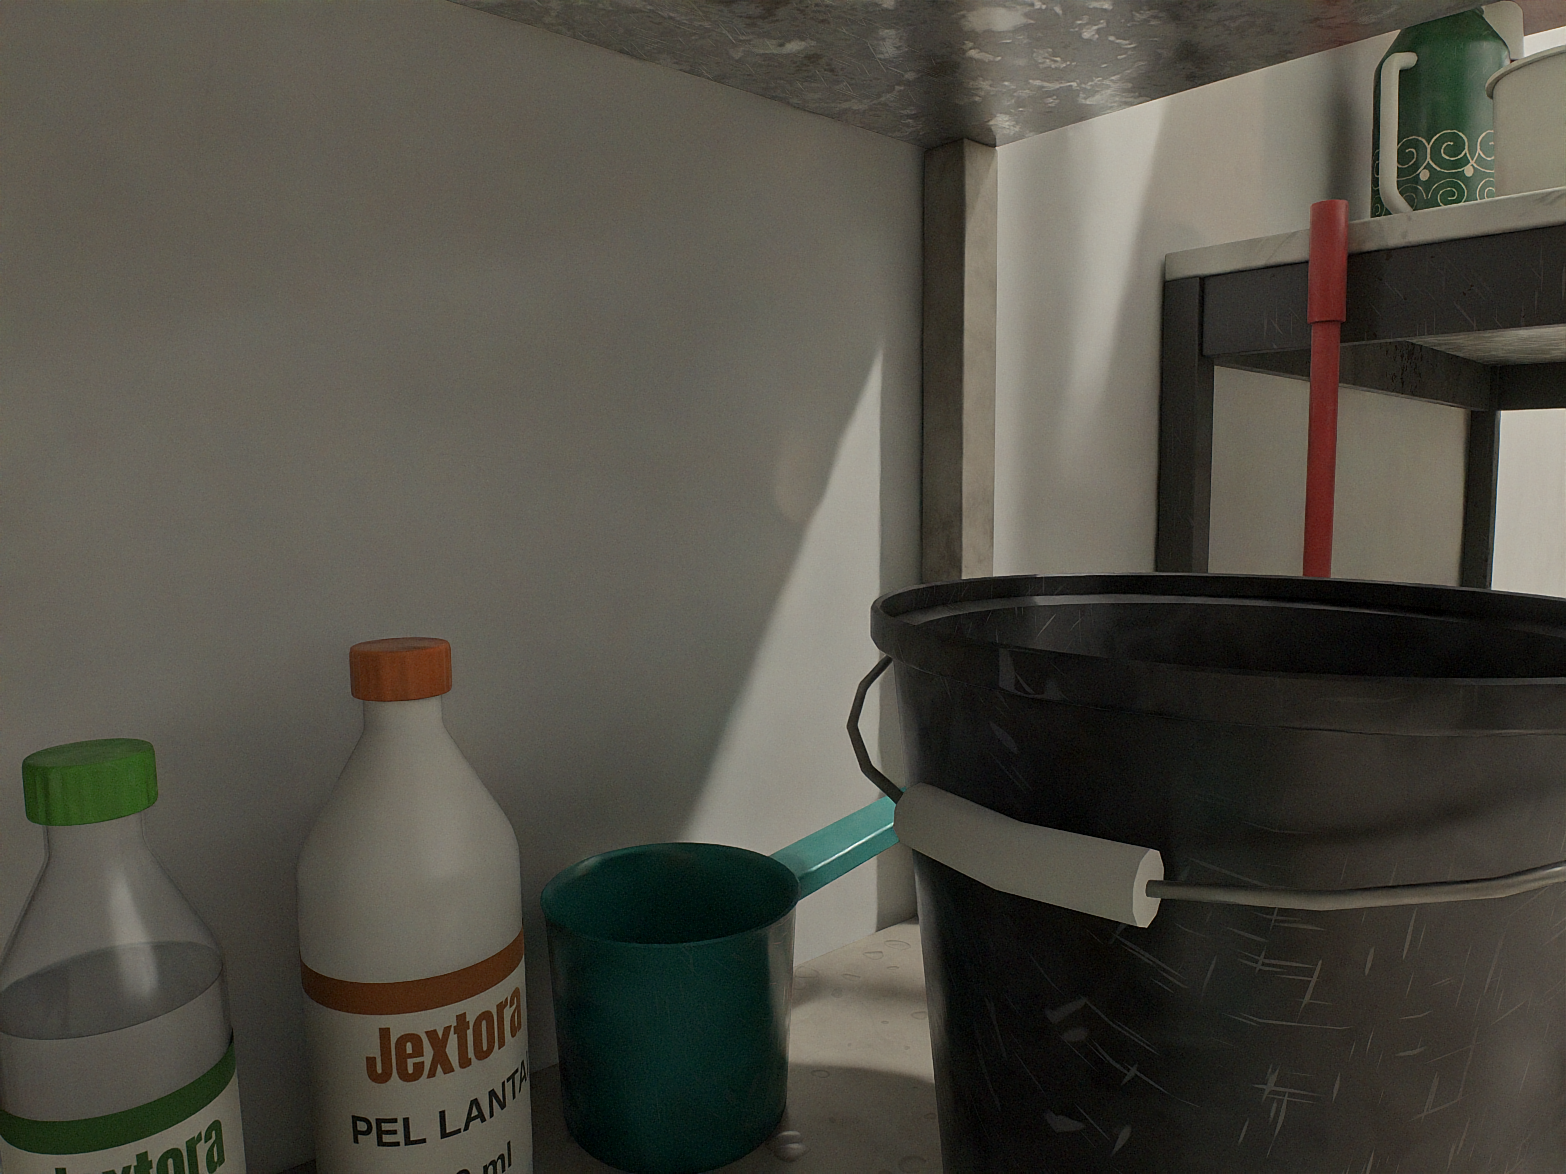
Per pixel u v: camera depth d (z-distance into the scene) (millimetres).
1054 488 708
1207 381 775
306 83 374
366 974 303
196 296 356
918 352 607
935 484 603
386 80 394
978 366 590
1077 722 243
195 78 350
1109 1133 257
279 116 369
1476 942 218
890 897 625
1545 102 658
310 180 378
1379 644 399
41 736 334
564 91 444
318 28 375
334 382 390
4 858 329
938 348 594
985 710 266
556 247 448
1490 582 1341
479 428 430
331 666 397
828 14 418
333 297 387
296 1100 398
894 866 625
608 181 462
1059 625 434
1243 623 430
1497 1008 222
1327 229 659
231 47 357
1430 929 218
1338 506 1051
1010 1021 277
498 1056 325
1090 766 243
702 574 513
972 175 576
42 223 324
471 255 422
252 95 363
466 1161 317
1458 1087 226
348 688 402
